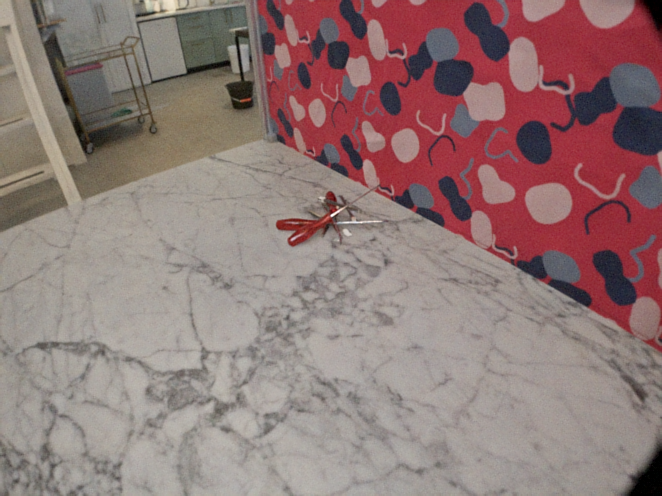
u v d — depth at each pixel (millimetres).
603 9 272
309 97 689
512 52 361
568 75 325
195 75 5247
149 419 328
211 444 309
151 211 634
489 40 375
